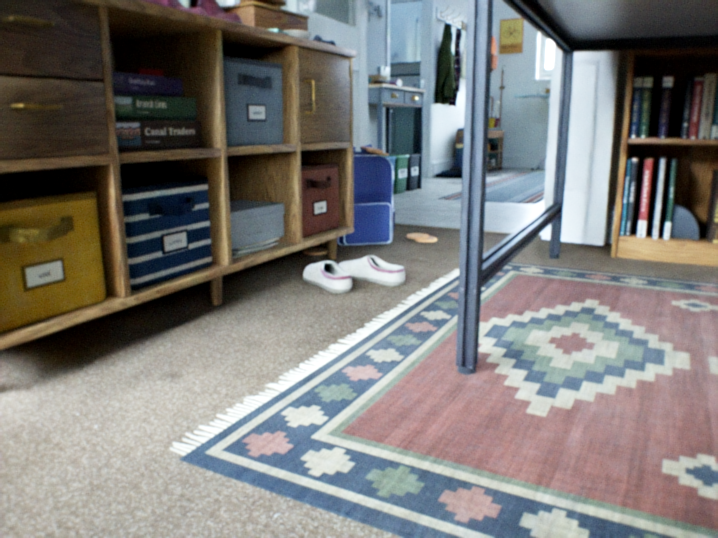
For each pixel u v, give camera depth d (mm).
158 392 1145
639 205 2507
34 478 855
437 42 5913
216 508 792
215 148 1569
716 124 2086
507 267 2142
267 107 1798
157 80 1440
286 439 962
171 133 1468
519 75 7307
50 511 780
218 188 1622
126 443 957
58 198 1187
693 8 1506
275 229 1922
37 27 1086
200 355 1334
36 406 1082
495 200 4128
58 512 778
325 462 894
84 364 1280
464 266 1167
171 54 1603
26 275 1140
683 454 904
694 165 2379
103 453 926
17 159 1084
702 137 2117
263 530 748
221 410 1073
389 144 4982
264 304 1721
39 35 1092
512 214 3487
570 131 2526
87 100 1202
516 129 7461
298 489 826
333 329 1506
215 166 1612
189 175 1661
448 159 6531
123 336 1456
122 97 1334
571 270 2095
